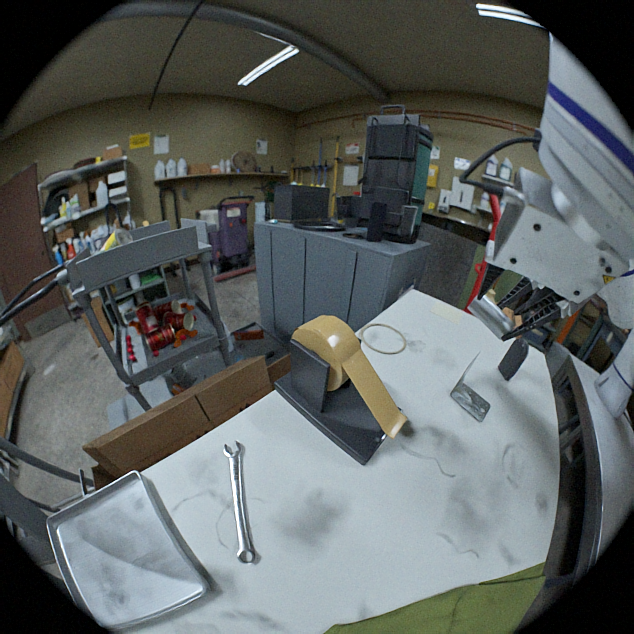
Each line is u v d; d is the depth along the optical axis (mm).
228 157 2638
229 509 183
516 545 88
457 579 85
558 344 1121
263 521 178
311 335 267
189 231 477
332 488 221
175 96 1461
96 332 377
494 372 397
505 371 372
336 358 248
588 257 55
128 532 108
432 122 1692
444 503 186
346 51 1022
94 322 366
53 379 859
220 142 2400
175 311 786
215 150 2424
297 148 3333
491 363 424
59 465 417
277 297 1254
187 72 1061
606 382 218
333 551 150
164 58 646
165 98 1384
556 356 1030
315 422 290
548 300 132
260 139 2817
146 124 1456
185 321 729
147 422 413
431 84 1288
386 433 237
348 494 214
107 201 1488
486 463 221
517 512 132
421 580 101
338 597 97
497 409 307
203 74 1214
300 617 73
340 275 848
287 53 1062
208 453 244
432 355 451
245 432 283
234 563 125
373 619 63
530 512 120
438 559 120
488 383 369
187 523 153
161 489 180
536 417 268
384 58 1039
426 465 240
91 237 1587
